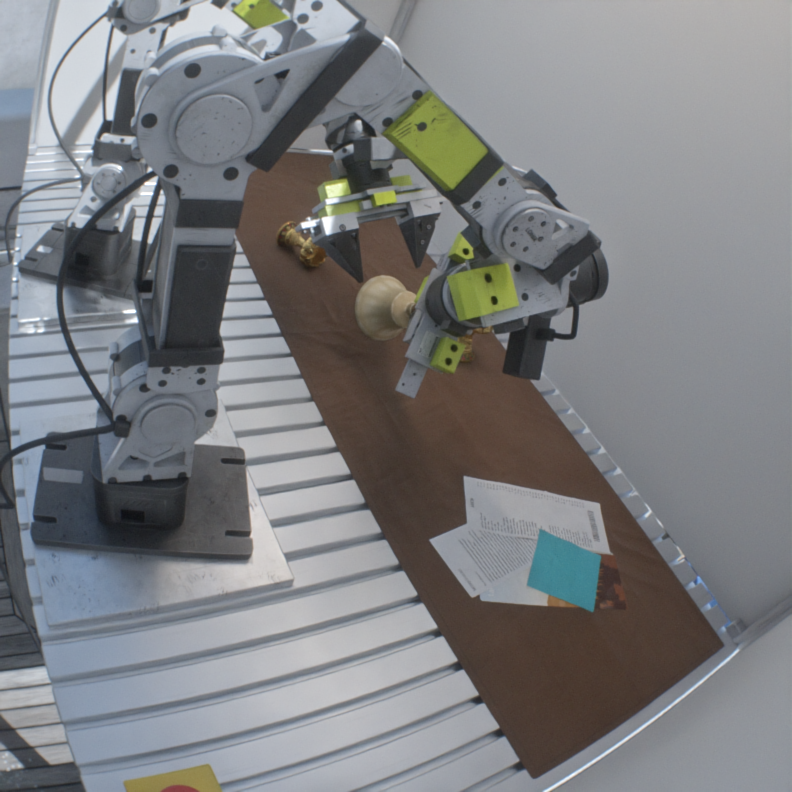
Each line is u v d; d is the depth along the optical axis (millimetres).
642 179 746
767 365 631
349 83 298
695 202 685
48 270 696
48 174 901
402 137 343
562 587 643
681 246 713
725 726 263
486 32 944
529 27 861
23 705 1004
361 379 788
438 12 1043
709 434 708
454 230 1087
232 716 430
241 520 551
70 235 680
